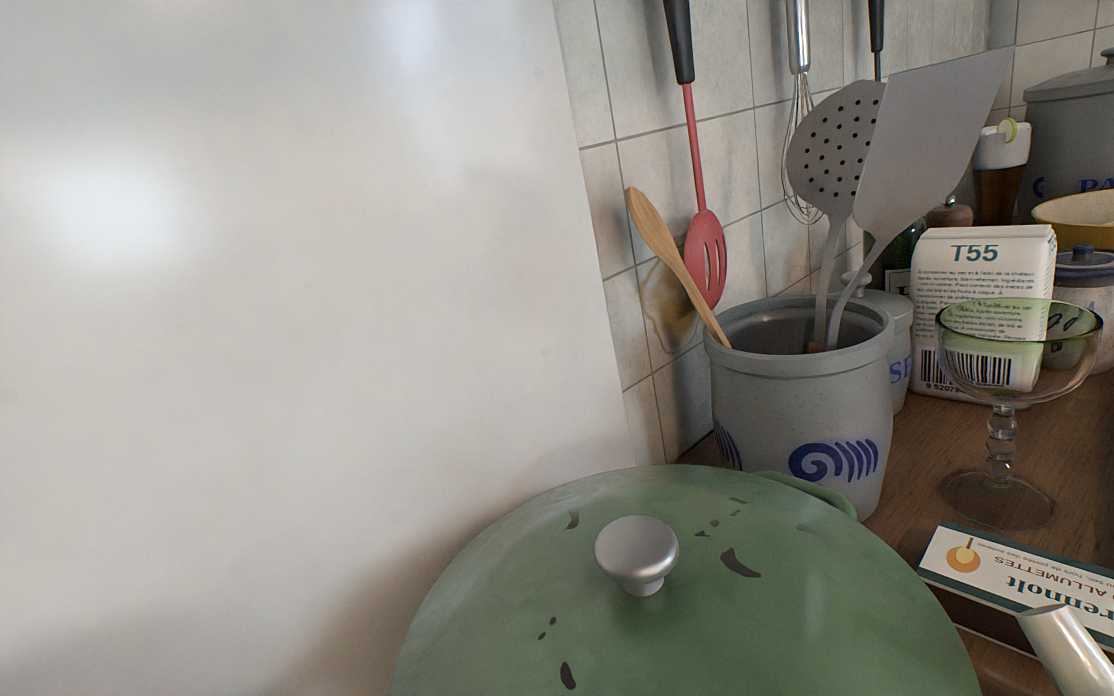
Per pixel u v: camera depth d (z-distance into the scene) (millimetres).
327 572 305
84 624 237
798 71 556
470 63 317
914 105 254
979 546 350
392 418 317
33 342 214
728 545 256
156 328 239
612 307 467
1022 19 988
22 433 216
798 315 478
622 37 431
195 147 239
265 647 289
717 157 533
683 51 434
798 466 397
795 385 378
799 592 225
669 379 534
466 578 287
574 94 408
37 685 230
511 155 344
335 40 269
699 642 211
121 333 231
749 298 609
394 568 332
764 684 193
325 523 300
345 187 282
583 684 206
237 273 256
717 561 247
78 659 238
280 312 270
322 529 300
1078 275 514
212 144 242
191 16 231
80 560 233
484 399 358
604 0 413
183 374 248
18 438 215
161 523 250
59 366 220
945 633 215
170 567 255
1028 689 294
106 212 222
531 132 352
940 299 525
